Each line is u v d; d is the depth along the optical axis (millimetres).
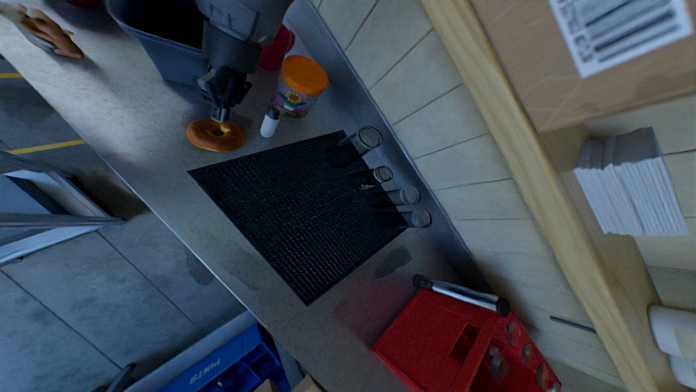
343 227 523
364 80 532
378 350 487
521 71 156
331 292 488
